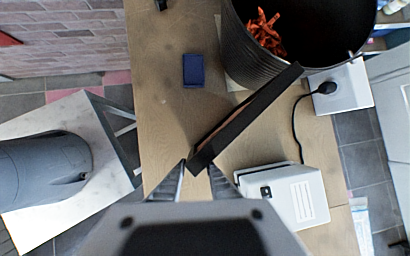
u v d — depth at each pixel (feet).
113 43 3.306
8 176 0.934
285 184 1.057
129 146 3.253
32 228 1.408
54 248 3.748
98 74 4.332
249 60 0.956
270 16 1.503
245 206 0.266
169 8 1.522
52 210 1.445
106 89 4.317
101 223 0.221
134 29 1.451
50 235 1.421
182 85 1.453
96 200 1.503
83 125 1.561
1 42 2.759
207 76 1.497
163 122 1.392
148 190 1.312
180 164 0.566
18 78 4.051
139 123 1.363
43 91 4.100
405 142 4.799
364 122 5.343
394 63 4.789
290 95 1.595
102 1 2.347
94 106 1.629
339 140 5.137
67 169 1.296
